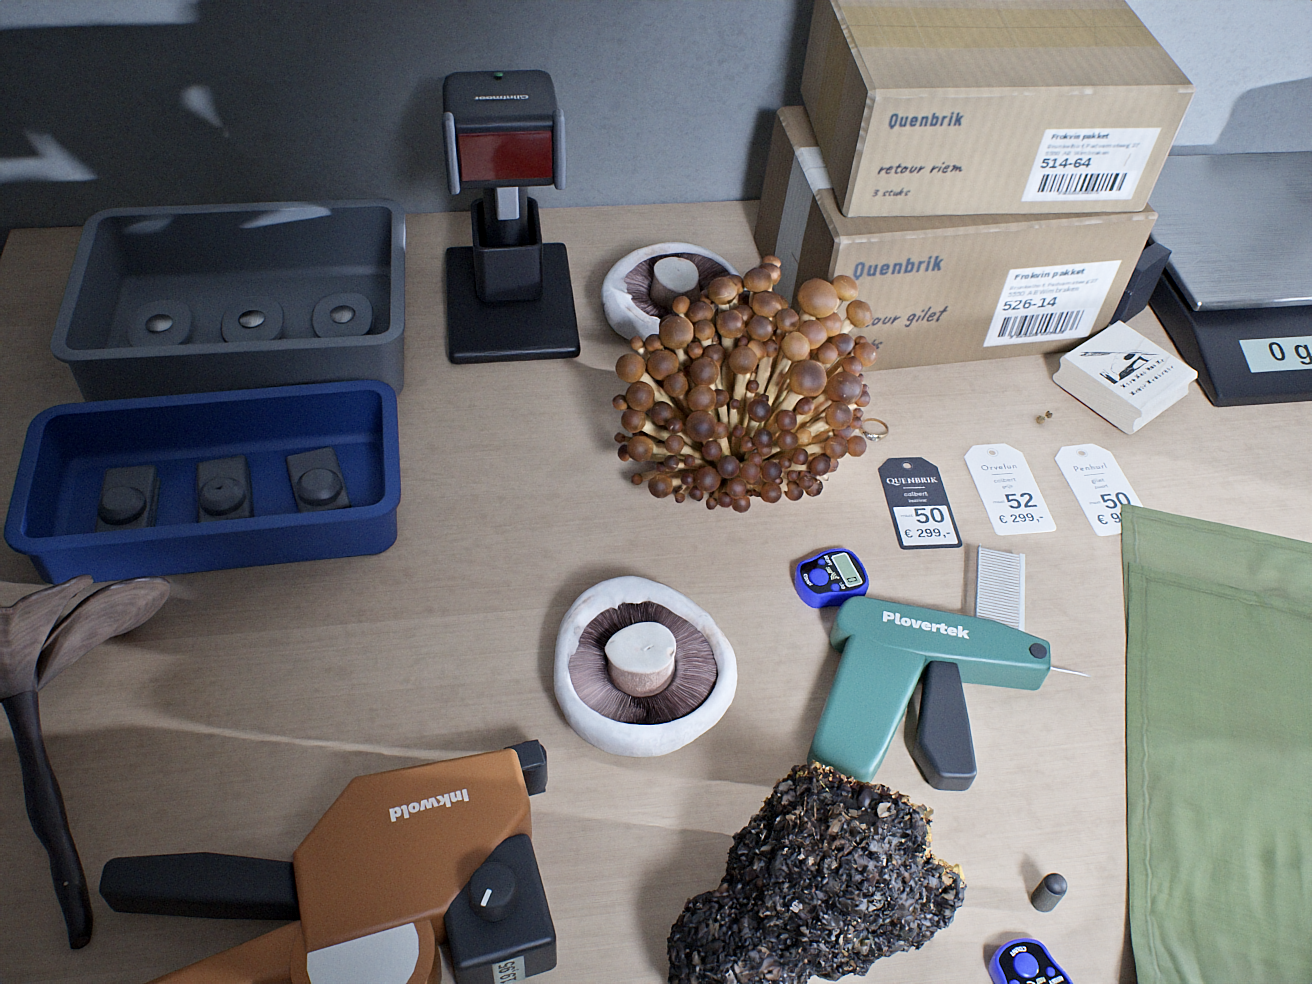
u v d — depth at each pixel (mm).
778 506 736
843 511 736
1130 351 806
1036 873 586
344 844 536
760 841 506
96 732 609
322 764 604
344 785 597
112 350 710
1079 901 577
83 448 718
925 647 640
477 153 680
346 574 684
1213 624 690
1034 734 638
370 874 527
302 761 605
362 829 541
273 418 727
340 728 618
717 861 581
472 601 676
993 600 696
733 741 626
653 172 919
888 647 640
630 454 670
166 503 706
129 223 803
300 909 517
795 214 801
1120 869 589
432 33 809
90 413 698
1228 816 609
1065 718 646
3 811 579
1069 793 616
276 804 589
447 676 643
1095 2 758
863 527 728
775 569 703
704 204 941
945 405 803
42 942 539
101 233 796
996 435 787
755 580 697
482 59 829
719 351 677
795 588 692
